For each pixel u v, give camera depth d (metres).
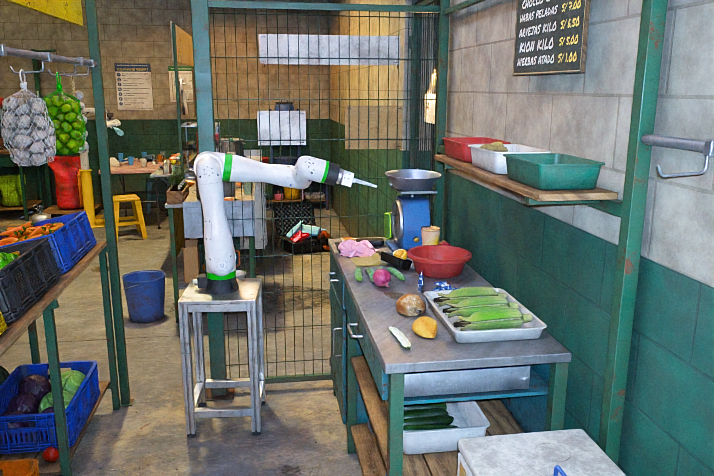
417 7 3.128
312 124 8.797
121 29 8.153
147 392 3.449
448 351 1.872
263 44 3.078
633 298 1.621
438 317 2.127
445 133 3.317
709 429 1.395
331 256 3.162
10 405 2.738
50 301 2.248
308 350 4.009
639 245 1.589
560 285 2.078
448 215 3.310
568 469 1.558
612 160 1.747
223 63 8.436
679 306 1.483
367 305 2.266
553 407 1.915
